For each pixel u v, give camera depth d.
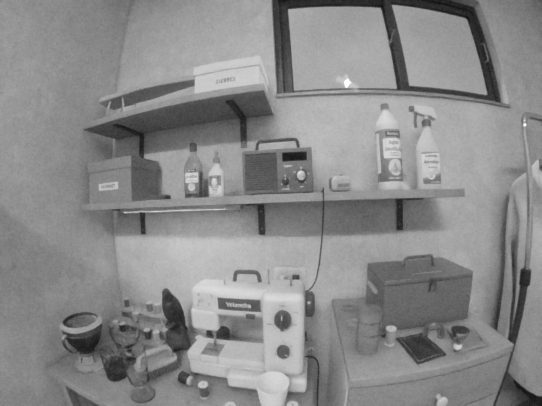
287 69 0.957
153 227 0.976
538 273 0.471
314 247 0.864
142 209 0.787
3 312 0.424
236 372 0.621
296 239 0.875
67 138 0.738
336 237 0.850
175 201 0.715
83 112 0.809
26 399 0.410
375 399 0.412
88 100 0.829
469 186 0.750
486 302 0.737
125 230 1.005
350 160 0.834
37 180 0.608
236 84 0.693
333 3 0.909
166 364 0.665
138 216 0.989
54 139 0.674
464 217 0.758
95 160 0.900
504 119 0.700
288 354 0.580
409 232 0.802
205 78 0.710
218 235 0.925
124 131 0.898
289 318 0.574
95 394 0.496
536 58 0.619
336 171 0.844
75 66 0.726
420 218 0.793
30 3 0.426
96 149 0.903
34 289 0.566
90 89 0.832
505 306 0.621
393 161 0.650
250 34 0.883
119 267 1.019
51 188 0.672
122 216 1.006
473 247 0.751
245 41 0.887
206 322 0.655
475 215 0.747
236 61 0.688
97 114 0.893
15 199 0.516
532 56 0.626
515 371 0.475
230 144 0.908
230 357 0.649
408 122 0.790
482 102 0.715
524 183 0.559
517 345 0.504
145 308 1.000
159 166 0.964
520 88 0.665
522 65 0.650
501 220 0.721
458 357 0.393
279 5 0.953
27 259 0.553
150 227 0.979
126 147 0.994
